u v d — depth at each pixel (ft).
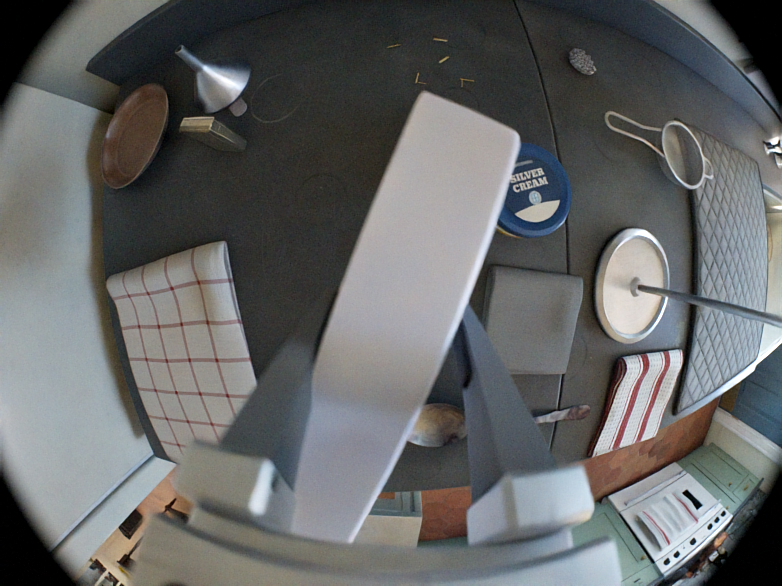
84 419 0.795
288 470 0.169
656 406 0.924
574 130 0.816
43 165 0.562
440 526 4.540
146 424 1.050
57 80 0.459
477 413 0.209
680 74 0.702
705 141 0.735
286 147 0.864
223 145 0.793
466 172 0.226
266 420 0.168
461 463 0.995
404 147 0.225
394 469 1.007
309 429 0.240
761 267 0.787
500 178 0.226
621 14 0.586
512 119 0.825
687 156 0.739
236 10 0.693
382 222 0.229
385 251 0.230
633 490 3.965
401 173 0.226
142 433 1.200
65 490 0.485
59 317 0.754
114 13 0.374
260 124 0.854
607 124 0.755
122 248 0.931
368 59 0.812
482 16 0.762
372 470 0.242
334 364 0.236
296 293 0.927
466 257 0.230
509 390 0.206
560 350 0.907
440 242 0.229
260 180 0.881
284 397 0.187
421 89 0.824
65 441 0.620
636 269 0.853
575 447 0.978
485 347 0.251
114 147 0.842
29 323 0.554
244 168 0.877
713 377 0.897
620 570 2.256
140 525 5.192
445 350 0.237
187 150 0.870
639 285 0.834
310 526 0.248
